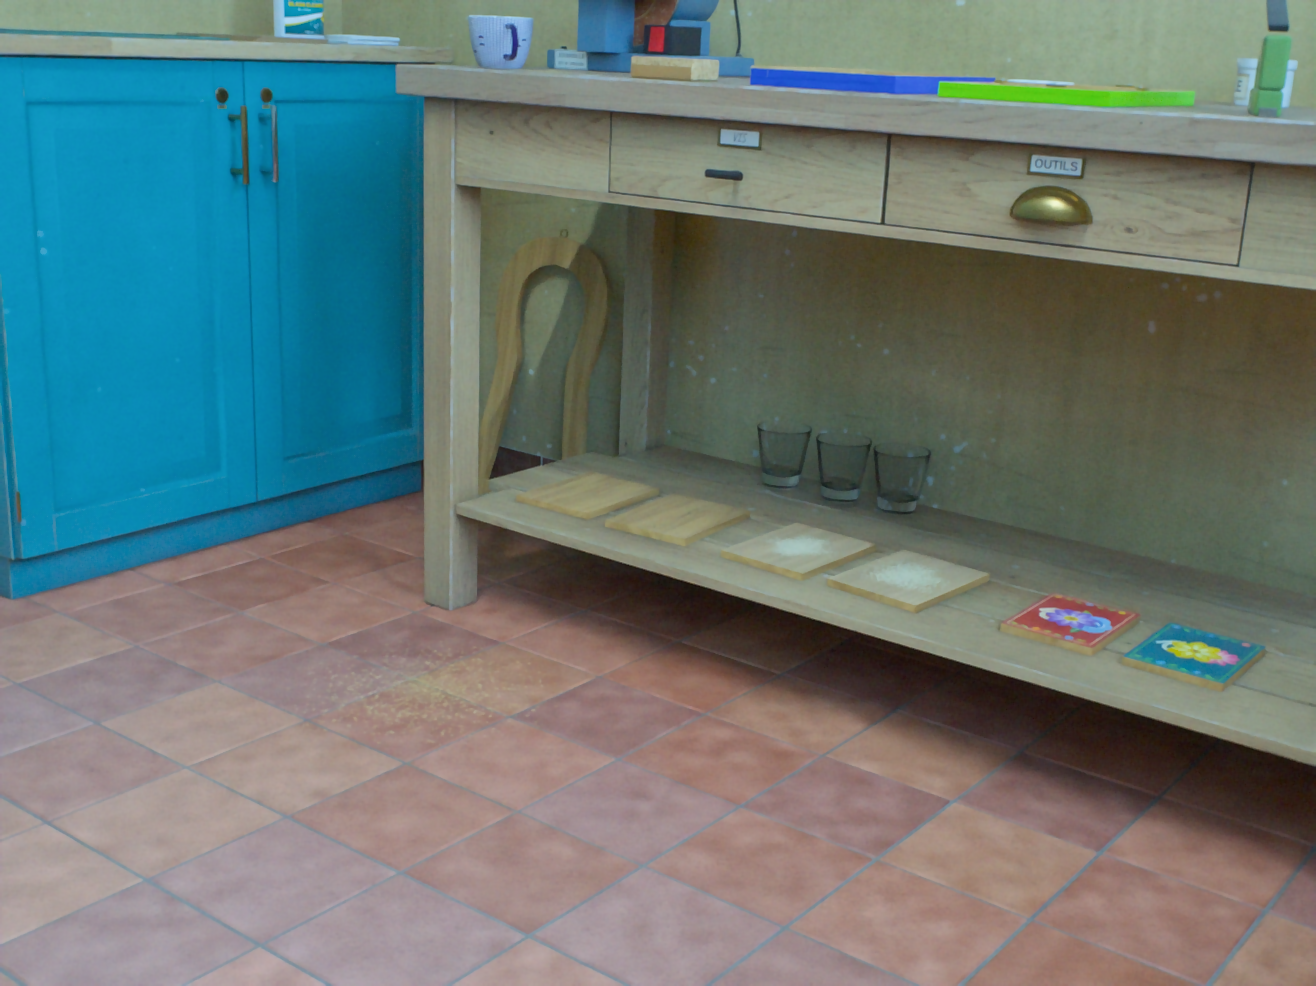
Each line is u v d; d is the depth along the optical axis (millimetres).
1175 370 2397
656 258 2859
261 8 3190
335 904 1731
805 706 2298
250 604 2605
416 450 3181
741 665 2440
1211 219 1724
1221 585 2323
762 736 2192
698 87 2061
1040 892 1816
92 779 1986
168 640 2440
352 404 3018
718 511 2540
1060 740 2221
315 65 2781
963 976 1645
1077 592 2266
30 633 2444
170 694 2245
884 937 1710
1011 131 1808
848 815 1977
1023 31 2437
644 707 2270
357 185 2916
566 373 3076
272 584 2702
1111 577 2343
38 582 2608
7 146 2356
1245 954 1707
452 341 2483
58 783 1972
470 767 2062
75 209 2468
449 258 2448
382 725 2175
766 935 1704
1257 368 2320
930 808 2005
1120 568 2381
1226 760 2180
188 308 2674
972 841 1926
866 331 2717
